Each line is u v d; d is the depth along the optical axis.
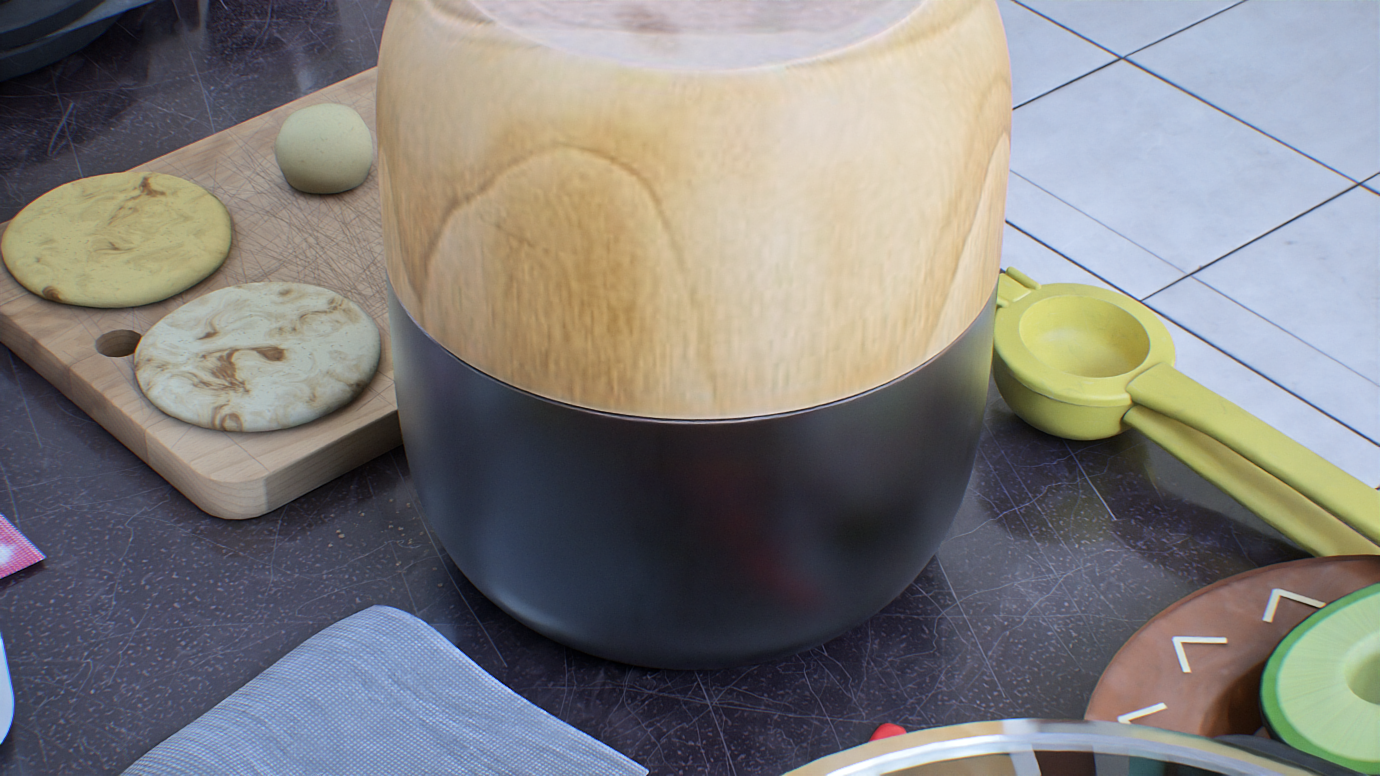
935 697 0.921
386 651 0.919
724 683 0.926
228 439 0.999
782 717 0.913
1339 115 2.867
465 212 0.822
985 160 0.843
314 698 0.902
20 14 1.205
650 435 0.839
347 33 1.266
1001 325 1.022
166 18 1.275
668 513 0.856
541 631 0.920
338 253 1.093
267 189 1.129
